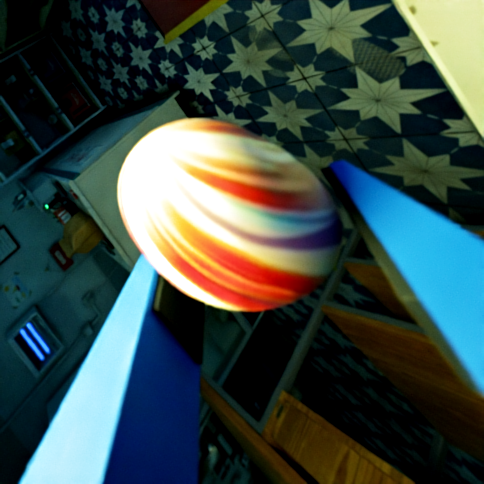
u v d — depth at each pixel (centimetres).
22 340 209.2
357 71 84.0
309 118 104.7
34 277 226.6
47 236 236.5
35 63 230.6
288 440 72.3
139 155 5.2
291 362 87.9
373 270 93.2
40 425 207.9
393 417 176.1
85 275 240.9
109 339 5.7
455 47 20.7
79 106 236.9
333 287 99.0
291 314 202.2
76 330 229.6
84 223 124.0
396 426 179.3
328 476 61.9
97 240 124.6
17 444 200.8
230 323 228.1
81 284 238.3
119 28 164.7
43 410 210.5
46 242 235.2
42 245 233.7
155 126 141.9
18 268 223.9
